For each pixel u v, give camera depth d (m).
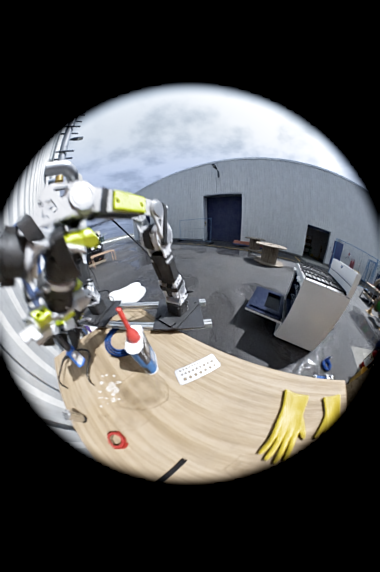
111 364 0.309
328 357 0.579
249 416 0.152
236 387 0.249
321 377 0.444
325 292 0.615
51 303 0.094
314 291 0.713
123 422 0.132
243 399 0.207
